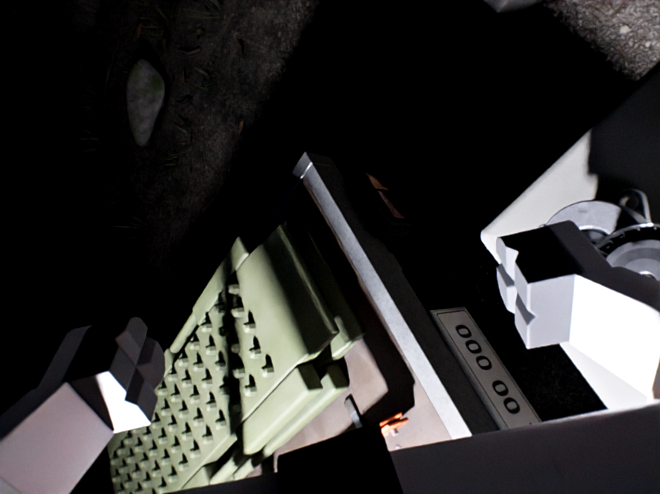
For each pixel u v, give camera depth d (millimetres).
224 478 858
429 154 1399
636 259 255
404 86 1328
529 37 1189
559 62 1133
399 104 1338
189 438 921
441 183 1366
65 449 92
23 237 3410
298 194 840
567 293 86
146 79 2549
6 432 83
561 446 52
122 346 99
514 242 93
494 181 1246
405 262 1452
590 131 370
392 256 814
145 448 1083
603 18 1065
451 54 1218
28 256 3374
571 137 1108
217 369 833
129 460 1116
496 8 1133
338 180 824
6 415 86
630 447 50
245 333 797
